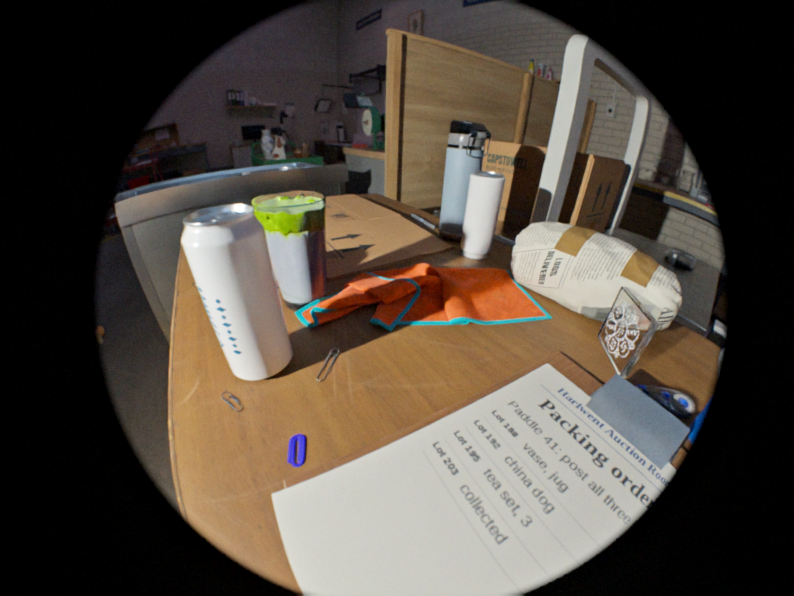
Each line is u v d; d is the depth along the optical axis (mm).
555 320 392
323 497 181
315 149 6780
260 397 256
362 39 5035
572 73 512
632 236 951
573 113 546
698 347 346
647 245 874
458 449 219
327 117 6635
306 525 164
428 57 1345
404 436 228
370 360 307
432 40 1302
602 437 228
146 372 1201
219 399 249
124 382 1121
